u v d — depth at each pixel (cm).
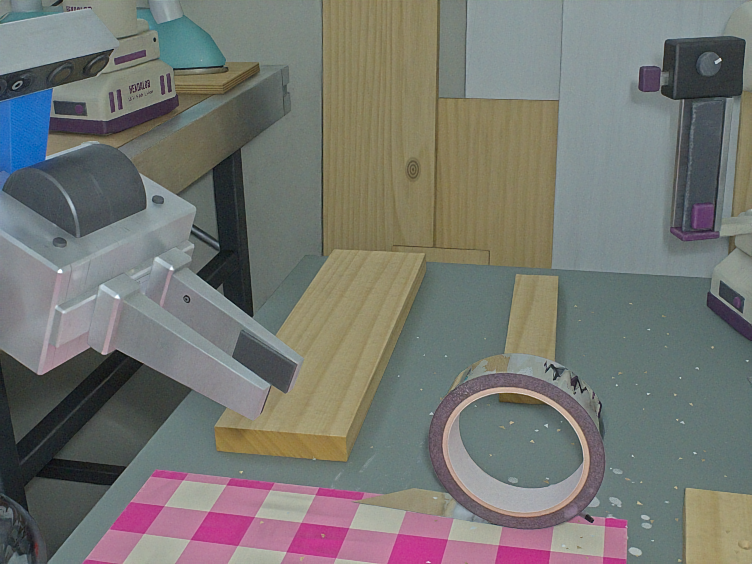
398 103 123.5
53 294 44.4
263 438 67.3
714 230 79.4
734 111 115.2
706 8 113.1
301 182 140.4
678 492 62.4
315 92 135.2
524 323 83.2
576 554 56.9
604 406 72.6
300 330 81.4
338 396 71.1
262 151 140.0
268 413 69.1
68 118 100.3
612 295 91.1
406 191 125.7
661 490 62.7
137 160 93.6
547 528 59.2
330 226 129.0
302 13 131.7
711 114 75.8
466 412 72.4
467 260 124.6
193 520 60.9
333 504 62.1
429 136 123.6
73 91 99.7
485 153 124.6
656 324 85.2
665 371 77.3
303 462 66.8
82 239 46.2
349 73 124.1
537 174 123.8
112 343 47.5
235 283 140.0
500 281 94.9
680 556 56.6
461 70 129.8
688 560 53.3
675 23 114.2
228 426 67.6
